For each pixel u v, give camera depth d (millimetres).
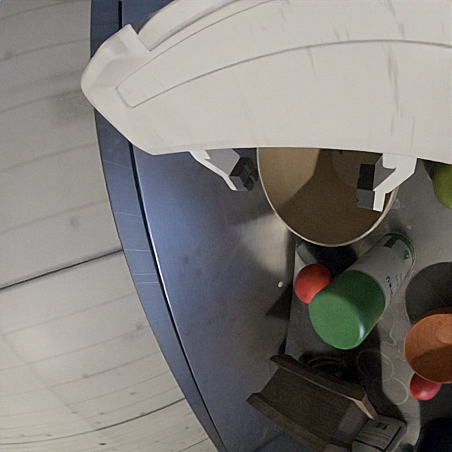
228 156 139
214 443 603
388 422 234
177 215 290
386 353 267
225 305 384
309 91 53
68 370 250
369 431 242
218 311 380
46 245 207
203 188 299
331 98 51
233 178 138
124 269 269
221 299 375
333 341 167
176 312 332
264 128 76
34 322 211
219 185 311
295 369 316
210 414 496
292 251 445
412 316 224
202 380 420
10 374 191
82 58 168
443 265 177
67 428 262
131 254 268
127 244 262
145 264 282
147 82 83
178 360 361
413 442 177
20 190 176
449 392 144
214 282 355
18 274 191
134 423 355
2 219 169
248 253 378
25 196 181
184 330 351
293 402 275
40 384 224
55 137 184
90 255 241
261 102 66
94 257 244
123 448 362
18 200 177
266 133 78
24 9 96
